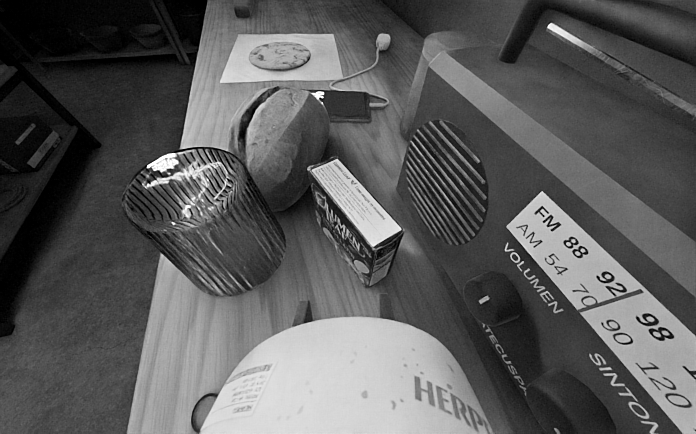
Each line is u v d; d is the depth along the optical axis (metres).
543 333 0.131
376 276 0.190
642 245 0.084
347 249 0.192
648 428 0.096
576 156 0.101
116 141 1.566
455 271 0.195
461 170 0.155
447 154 0.163
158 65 2.181
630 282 0.088
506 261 0.142
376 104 0.361
